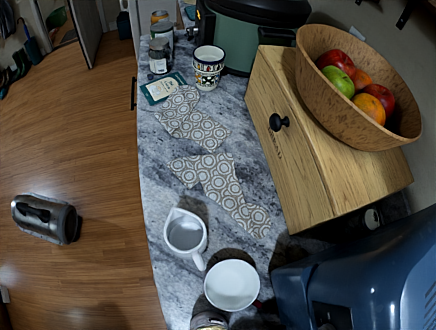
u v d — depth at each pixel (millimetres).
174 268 400
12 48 1475
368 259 171
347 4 418
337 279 197
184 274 397
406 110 291
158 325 1052
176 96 561
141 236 1271
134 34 1246
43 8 1757
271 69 393
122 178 1407
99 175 1395
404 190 417
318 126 335
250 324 365
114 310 1048
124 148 1498
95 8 1685
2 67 1602
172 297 375
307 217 365
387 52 366
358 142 276
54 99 1637
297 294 272
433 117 286
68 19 2434
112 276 1140
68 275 1082
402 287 124
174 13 1178
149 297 1122
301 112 343
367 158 324
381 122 258
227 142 526
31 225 886
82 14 1322
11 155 1346
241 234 442
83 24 1410
